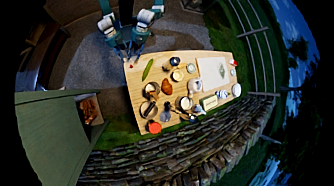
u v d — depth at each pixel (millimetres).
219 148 1069
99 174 761
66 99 409
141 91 720
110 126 1311
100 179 680
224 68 999
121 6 629
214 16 1947
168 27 1528
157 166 986
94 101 1099
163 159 1107
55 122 249
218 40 1988
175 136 1540
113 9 1105
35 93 111
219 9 2047
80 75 1069
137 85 707
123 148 1327
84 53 1053
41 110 151
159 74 760
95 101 1105
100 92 1230
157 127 647
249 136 1035
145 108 736
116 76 1307
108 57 1229
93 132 851
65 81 946
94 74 1169
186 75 845
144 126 744
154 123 638
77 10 612
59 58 822
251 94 2626
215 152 1039
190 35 1699
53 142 181
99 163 936
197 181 669
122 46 1165
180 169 910
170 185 691
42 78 568
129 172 869
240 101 2269
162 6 490
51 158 117
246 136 1052
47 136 151
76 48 968
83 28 948
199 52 883
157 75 755
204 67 887
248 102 2115
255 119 1310
